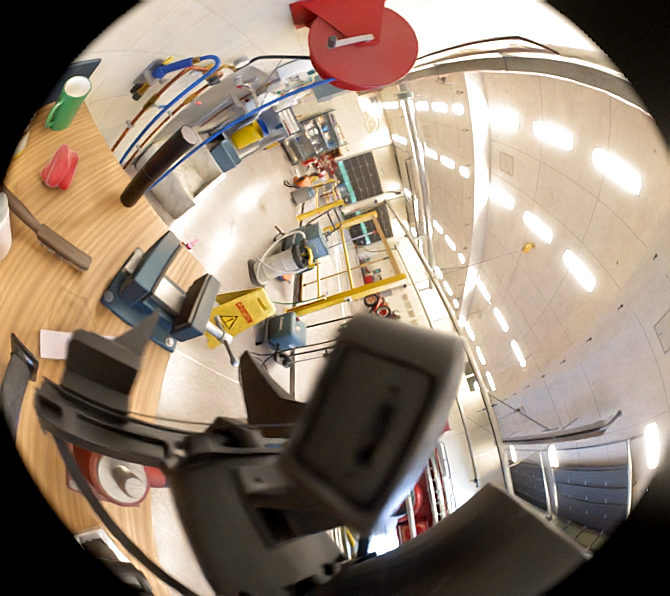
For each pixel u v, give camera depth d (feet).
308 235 9.542
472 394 36.186
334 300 8.865
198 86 1.819
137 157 2.675
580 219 8.130
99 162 0.585
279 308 8.958
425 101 21.489
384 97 34.712
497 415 30.718
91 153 0.487
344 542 2.610
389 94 31.334
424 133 27.919
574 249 9.715
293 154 17.577
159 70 0.673
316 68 1.849
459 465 28.564
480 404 34.263
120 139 1.301
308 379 9.455
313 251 9.849
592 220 6.959
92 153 0.496
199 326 1.027
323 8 0.781
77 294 0.527
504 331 25.476
